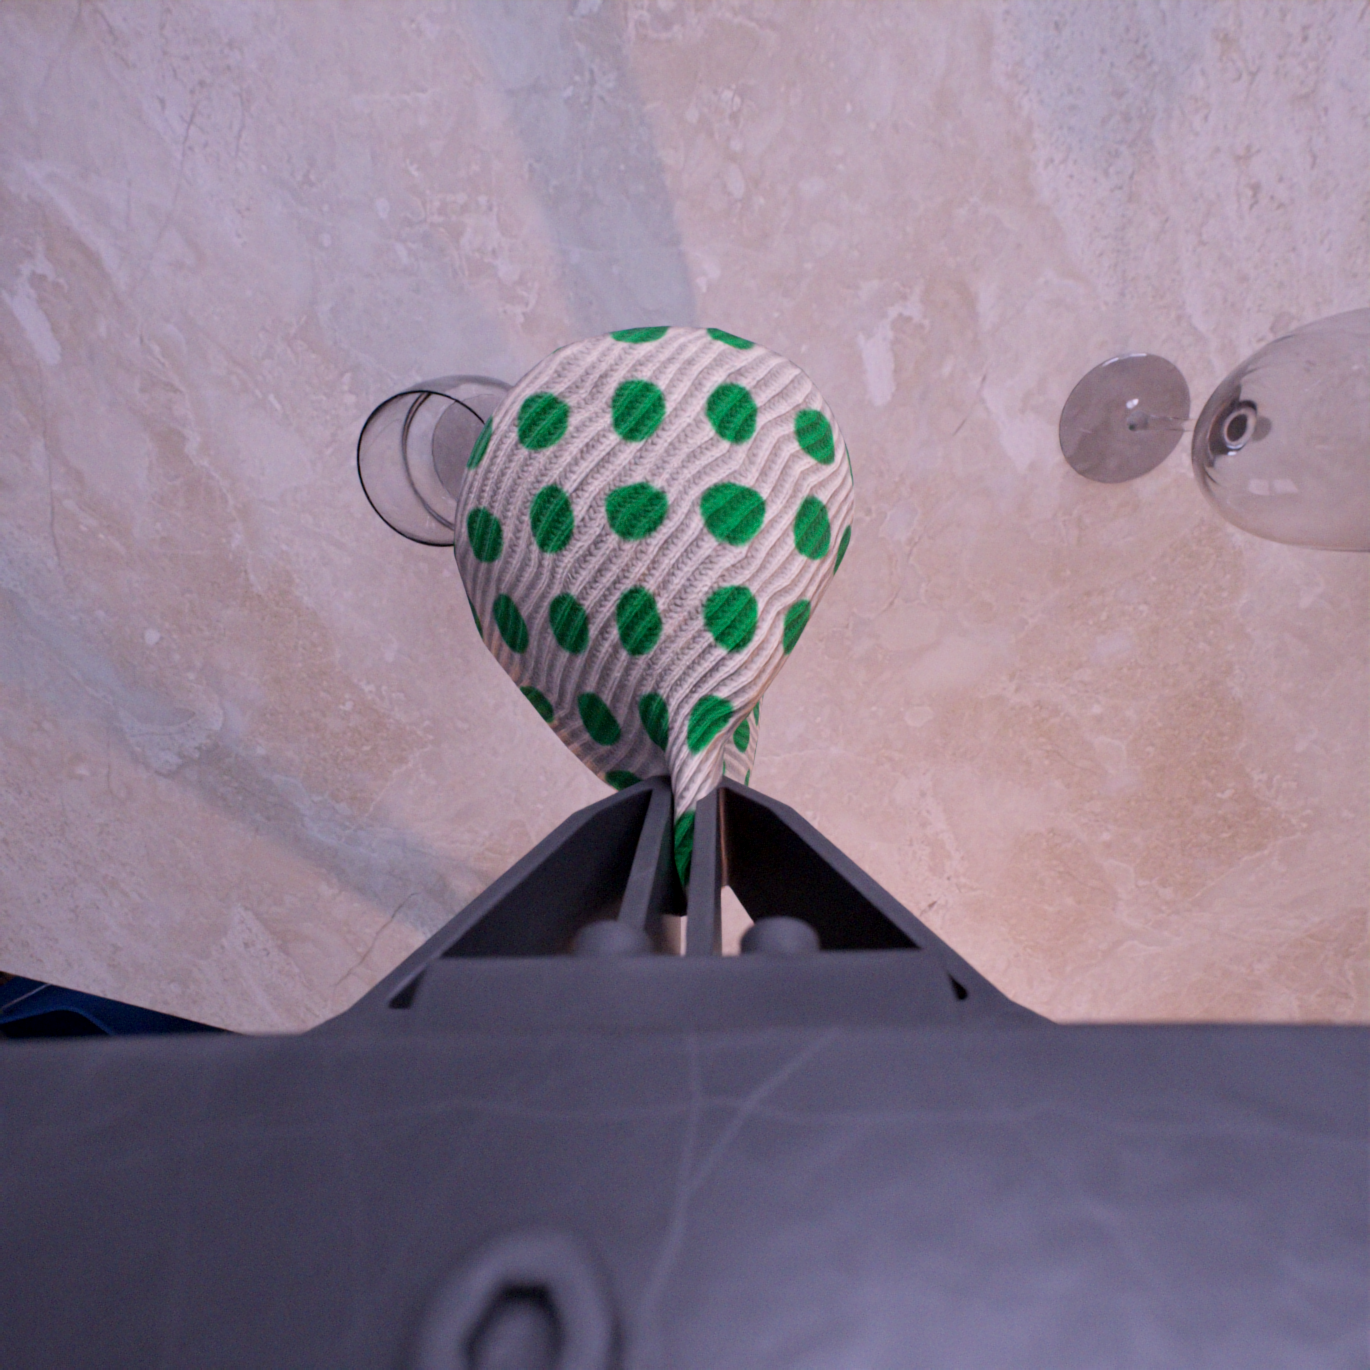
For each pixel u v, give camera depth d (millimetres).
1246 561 431
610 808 84
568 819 80
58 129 383
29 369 428
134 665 497
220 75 369
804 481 89
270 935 582
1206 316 385
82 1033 1453
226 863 557
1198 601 441
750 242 383
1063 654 458
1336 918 521
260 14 359
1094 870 517
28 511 460
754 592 84
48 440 443
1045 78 351
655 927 64
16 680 506
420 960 66
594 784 513
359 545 457
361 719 504
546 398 88
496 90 364
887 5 344
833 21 347
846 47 351
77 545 467
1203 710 467
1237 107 352
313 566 464
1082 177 365
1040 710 473
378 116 371
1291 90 349
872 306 391
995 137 361
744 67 356
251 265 400
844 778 500
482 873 548
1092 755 484
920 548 438
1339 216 366
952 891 531
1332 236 369
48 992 1240
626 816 87
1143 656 456
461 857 543
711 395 86
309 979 598
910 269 383
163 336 417
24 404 436
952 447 416
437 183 381
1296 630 445
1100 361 395
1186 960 542
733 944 560
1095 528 428
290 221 391
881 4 344
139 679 501
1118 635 452
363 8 356
